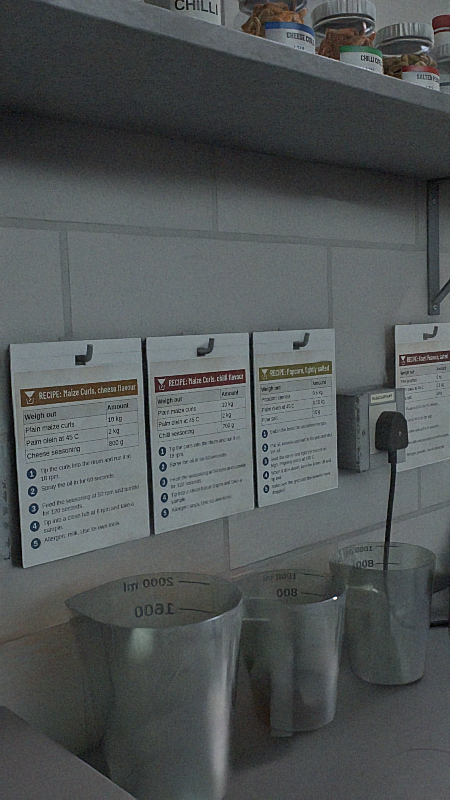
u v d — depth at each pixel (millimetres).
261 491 953
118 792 524
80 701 819
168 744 660
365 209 1092
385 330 1136
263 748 787
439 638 1039
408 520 1198
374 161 1024
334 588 873
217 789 692
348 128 840
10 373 748
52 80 641
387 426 1039
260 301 965
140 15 538
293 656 798
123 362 809
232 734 709
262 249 962
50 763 562
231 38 594
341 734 808
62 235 777
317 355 1009
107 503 804
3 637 757
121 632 648
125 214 826
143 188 840
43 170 760
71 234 784
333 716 833
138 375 822
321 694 814
